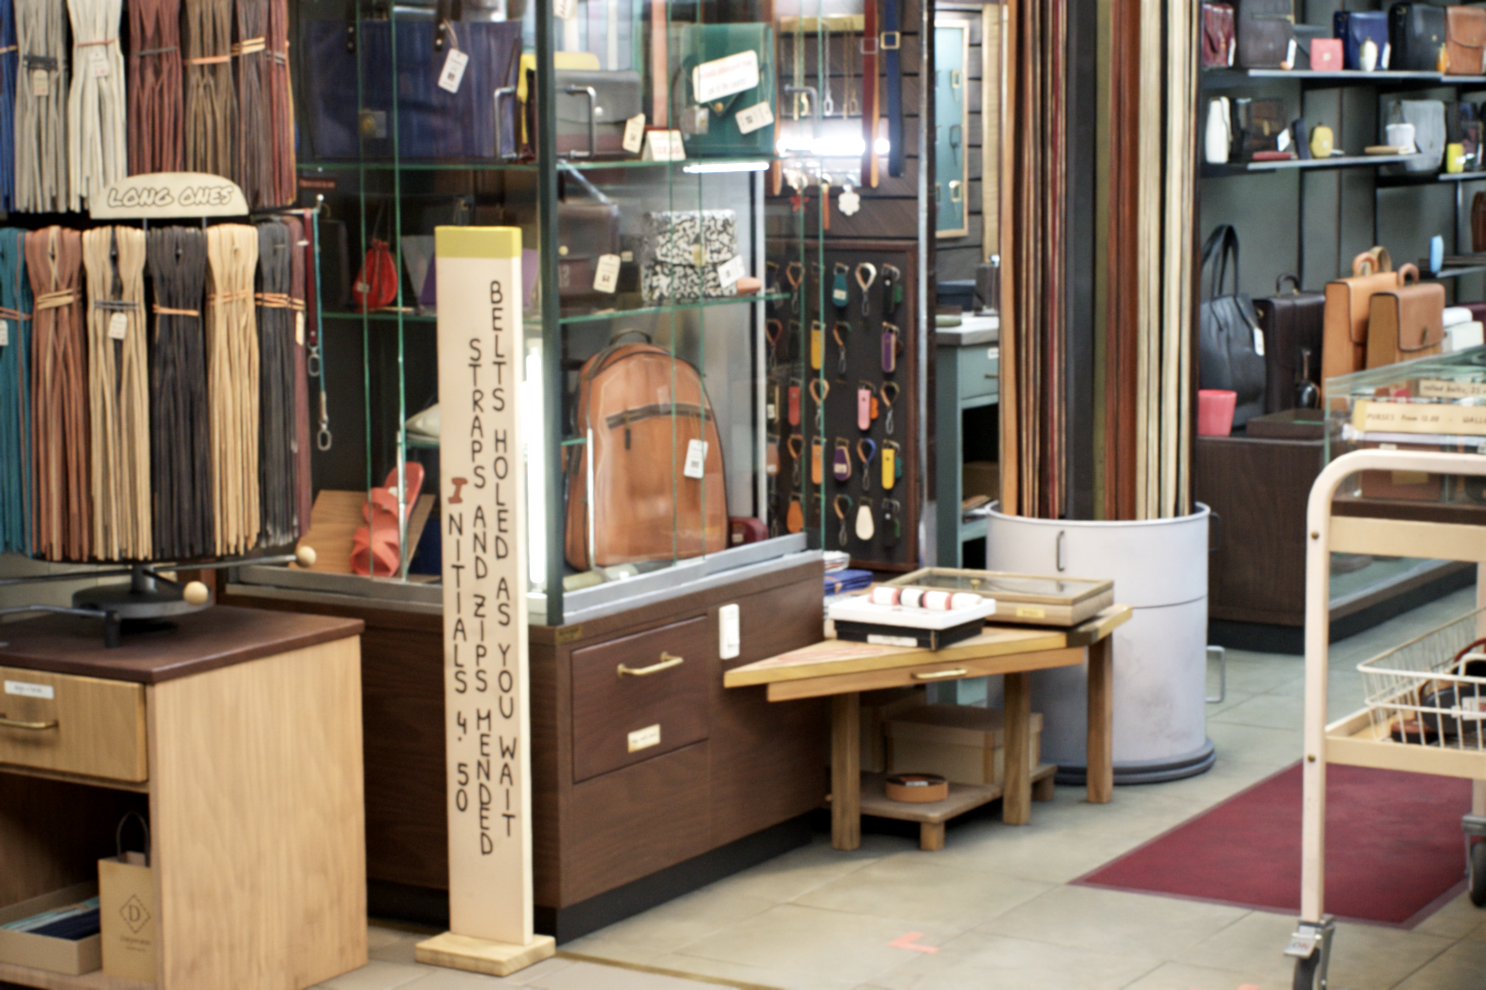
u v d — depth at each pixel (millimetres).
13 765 4273
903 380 5732
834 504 5813
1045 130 5595
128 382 4128
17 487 4171
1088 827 5356
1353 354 7463
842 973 4474
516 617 4470
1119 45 5572
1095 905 4837
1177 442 5789
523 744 4496
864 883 4986
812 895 4914
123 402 4123
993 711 5555
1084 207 5578
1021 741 5352
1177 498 5913
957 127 6816
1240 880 4964
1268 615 7006
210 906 4234
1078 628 5279
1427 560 7718
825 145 5766
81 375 4142
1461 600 7730
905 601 5242
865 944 4626
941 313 6596
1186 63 5671
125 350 4115
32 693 4214
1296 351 7561
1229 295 7411
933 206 5700
